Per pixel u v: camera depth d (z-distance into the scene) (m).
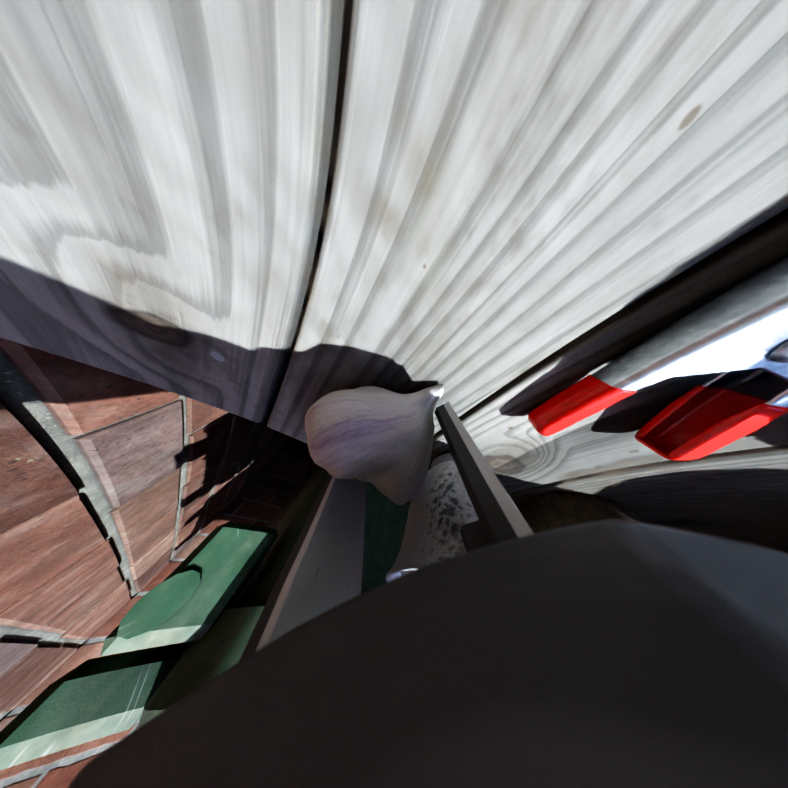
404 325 0.081
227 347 0.098
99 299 0.091
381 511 0.307
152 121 0.061
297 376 0.105
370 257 0.067
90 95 0.061
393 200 0.059
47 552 0.303
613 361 0.079
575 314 0.074
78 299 0.093
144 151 0.064
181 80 0.057
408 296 0.073
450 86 0.051
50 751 0.175
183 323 0.093
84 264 0.084
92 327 0.100
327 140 0.059
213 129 0.059
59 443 0.211
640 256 0.065
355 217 0.062
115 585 0.587
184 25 0.053
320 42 0.051
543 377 0.091
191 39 0.054
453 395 0.103
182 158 0.063
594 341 0.080
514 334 0.079
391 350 0.089
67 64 0.060
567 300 0.071
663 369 0.069
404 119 0.053
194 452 0.378
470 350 0.085
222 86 0.056
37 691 0.743
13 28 0.059
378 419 0.068
